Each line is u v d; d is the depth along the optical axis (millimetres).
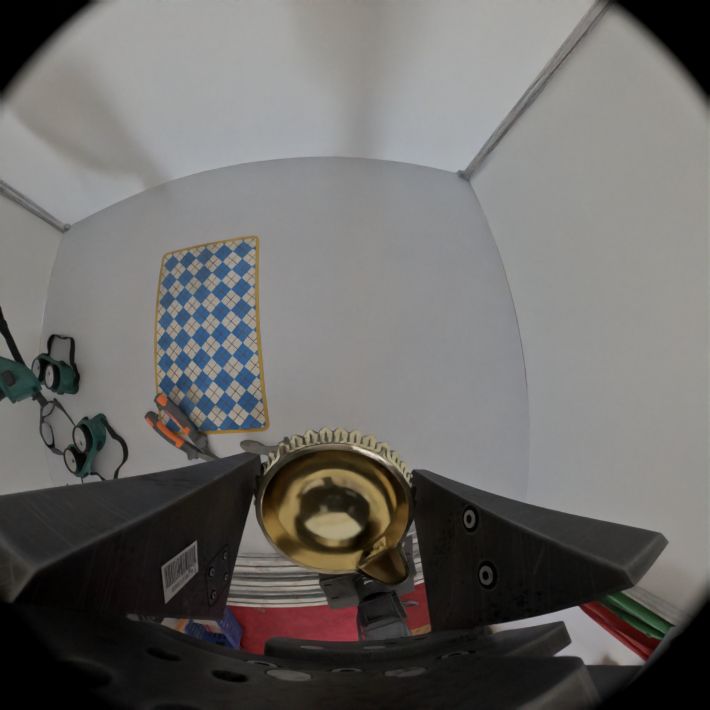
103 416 300
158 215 377
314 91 272
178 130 263
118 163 254
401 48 180
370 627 170
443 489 69
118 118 161
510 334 478
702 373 86
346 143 428
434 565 57
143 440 319
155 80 137
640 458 166
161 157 308
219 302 379
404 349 427
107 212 347
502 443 439
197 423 345
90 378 304
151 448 321
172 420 336
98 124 146
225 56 151
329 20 127
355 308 422
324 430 88
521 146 318
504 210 448
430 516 72
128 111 161
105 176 261
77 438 230
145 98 158
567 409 349
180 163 352
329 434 86
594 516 225
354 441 84
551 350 392
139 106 165
